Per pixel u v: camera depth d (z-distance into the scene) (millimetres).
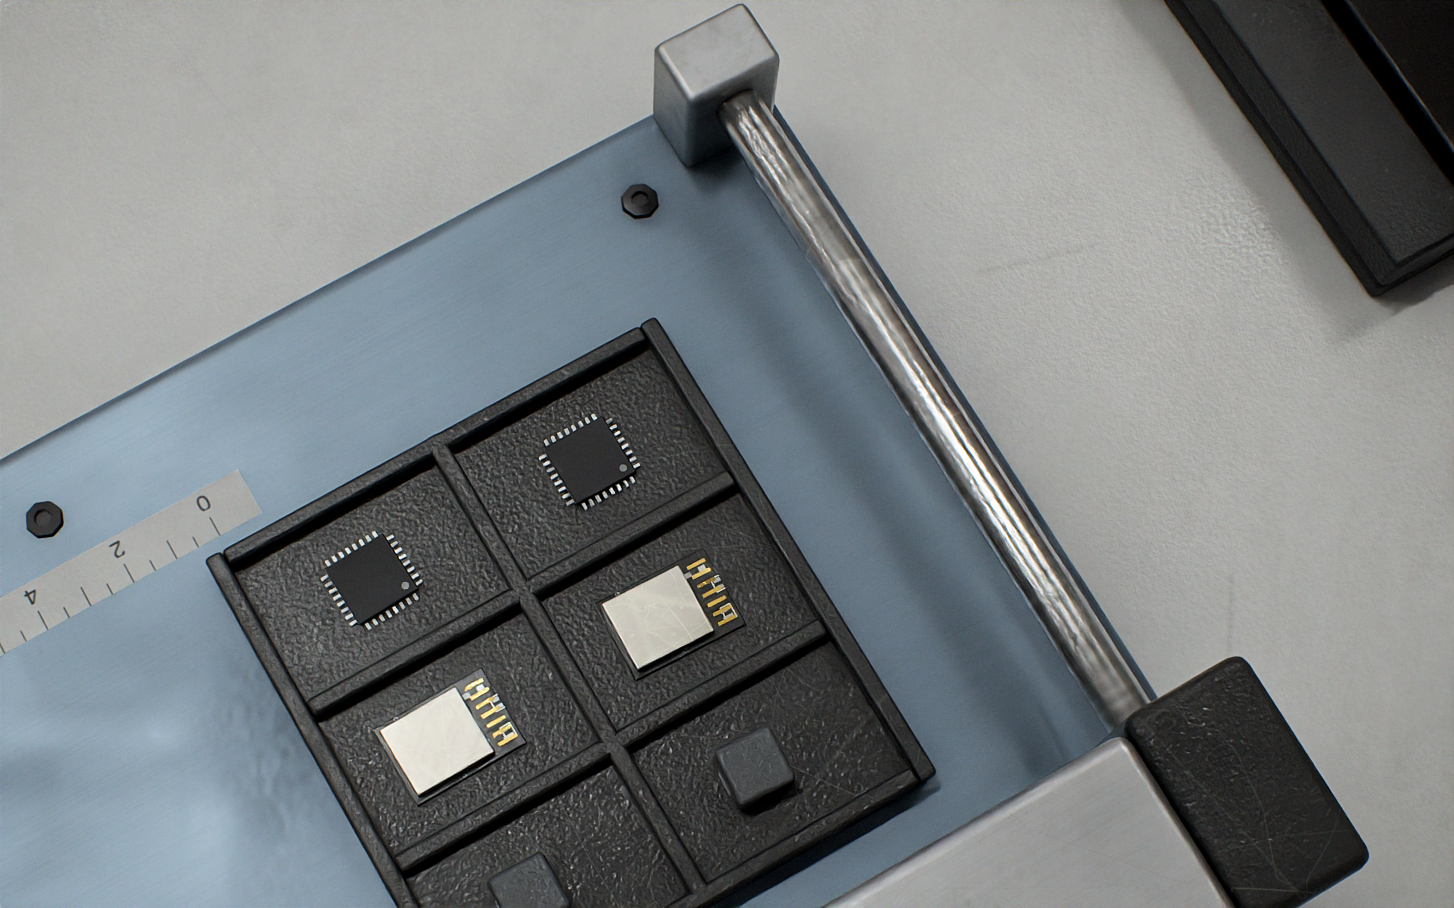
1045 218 518
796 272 484
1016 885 393
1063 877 394
